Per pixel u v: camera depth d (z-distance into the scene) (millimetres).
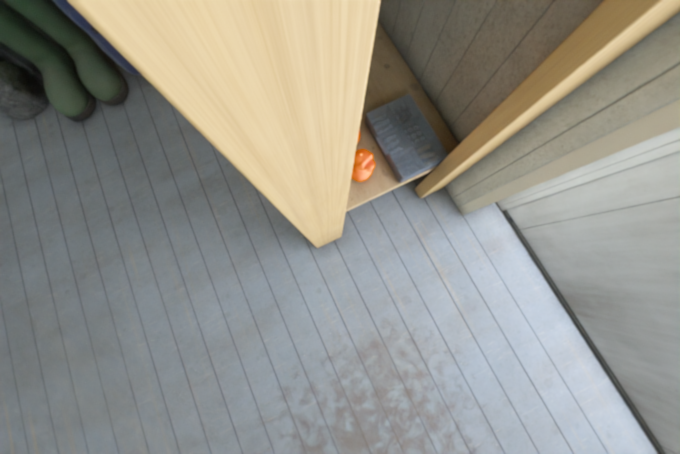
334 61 98
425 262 708
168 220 764
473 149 447
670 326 462
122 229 765
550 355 649
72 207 786
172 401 664
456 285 692
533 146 431
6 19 674
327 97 117
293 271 718
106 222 771
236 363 676
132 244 754
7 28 679
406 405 640
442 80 562
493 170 540
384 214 740
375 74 642
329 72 103
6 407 679
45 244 766
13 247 768
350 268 713
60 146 831
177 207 771
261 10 69
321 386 657
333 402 648
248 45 77
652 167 388
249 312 701
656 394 544
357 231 735
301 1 72
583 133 353
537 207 614
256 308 702
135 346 696
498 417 626
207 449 639
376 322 682
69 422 665
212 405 658
